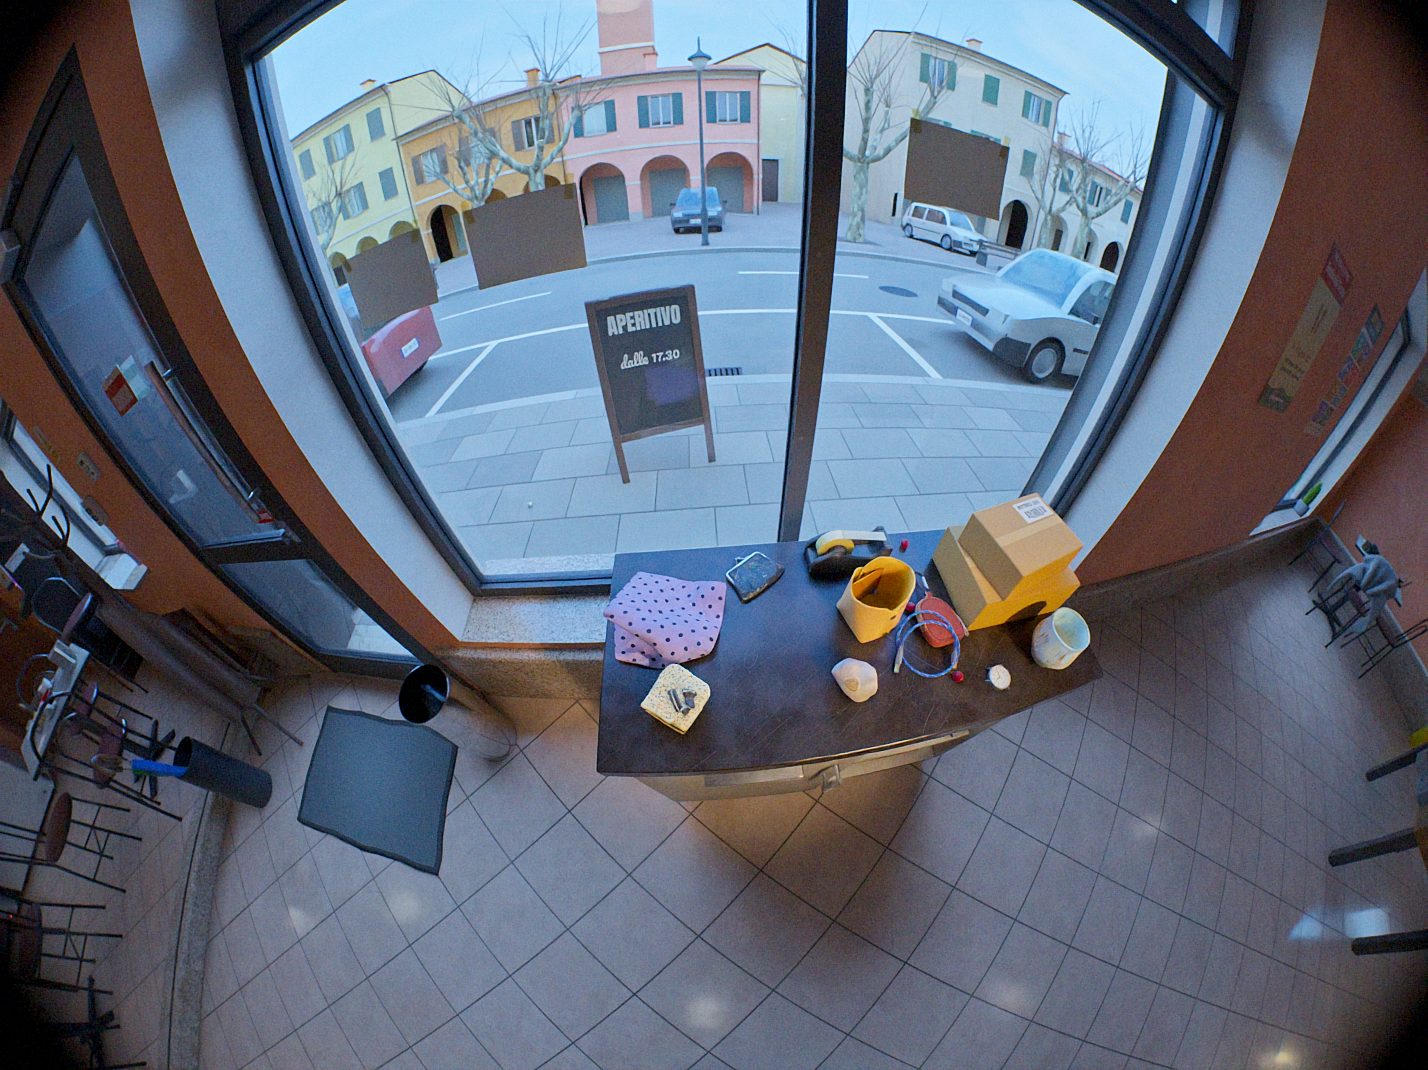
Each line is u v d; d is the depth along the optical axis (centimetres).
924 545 74.8
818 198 49.8
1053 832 92.4
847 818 110.0
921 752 113.5
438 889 83.8
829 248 56.1
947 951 72.2
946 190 48.6
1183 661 125.5
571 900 90.0
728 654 60.9
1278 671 99.1
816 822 110.0
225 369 35.3
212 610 95.3
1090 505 101.0
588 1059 50.0
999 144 40.6
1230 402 56.3
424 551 95.8
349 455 66.8
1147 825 80.7
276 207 29.9
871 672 52.6
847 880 95.2
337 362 56.5
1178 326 56.1
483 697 139.0
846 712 53.7
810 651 60.8
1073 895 73.3
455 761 118.9
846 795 115.7
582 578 119.5
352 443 67.6
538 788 116.4
